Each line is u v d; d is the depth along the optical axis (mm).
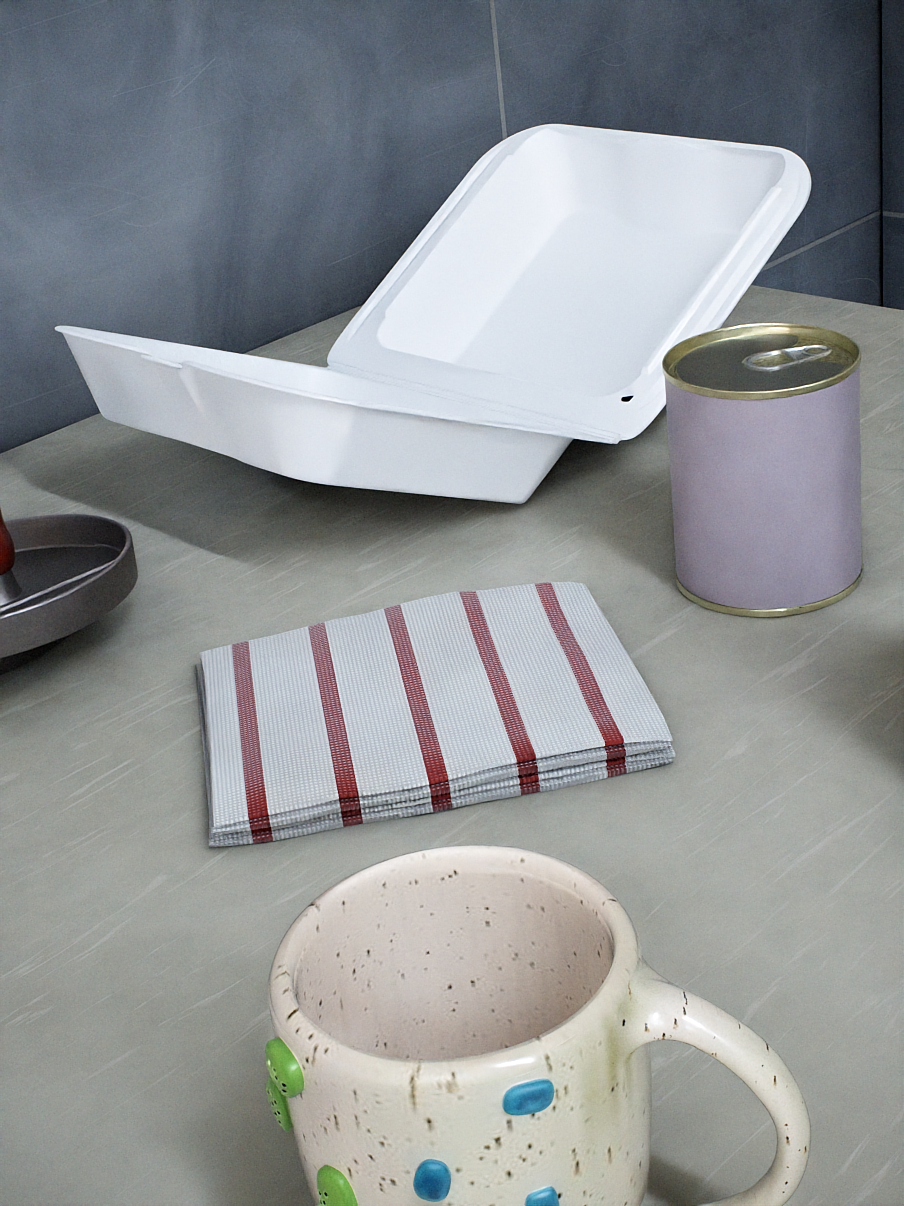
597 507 809
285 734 635
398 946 448
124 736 674
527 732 621
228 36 997
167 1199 464
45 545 778
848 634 684
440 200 1142
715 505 690
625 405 822
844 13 1404
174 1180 469
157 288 1003
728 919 540
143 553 818
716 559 700
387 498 843
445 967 455
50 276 952
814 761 610
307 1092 391
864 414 870
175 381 746
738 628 697
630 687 641
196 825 616
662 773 613
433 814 606
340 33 1052
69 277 961
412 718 635
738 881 556
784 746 620
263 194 1040
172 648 733
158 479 893
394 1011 455
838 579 704
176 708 689
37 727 687
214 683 679
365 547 798
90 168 954
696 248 928
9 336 943
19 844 617
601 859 574
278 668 676
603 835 585
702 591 713
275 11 1015
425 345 952
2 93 907
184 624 751
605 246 962
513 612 698
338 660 675
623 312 923
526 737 618
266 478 880
